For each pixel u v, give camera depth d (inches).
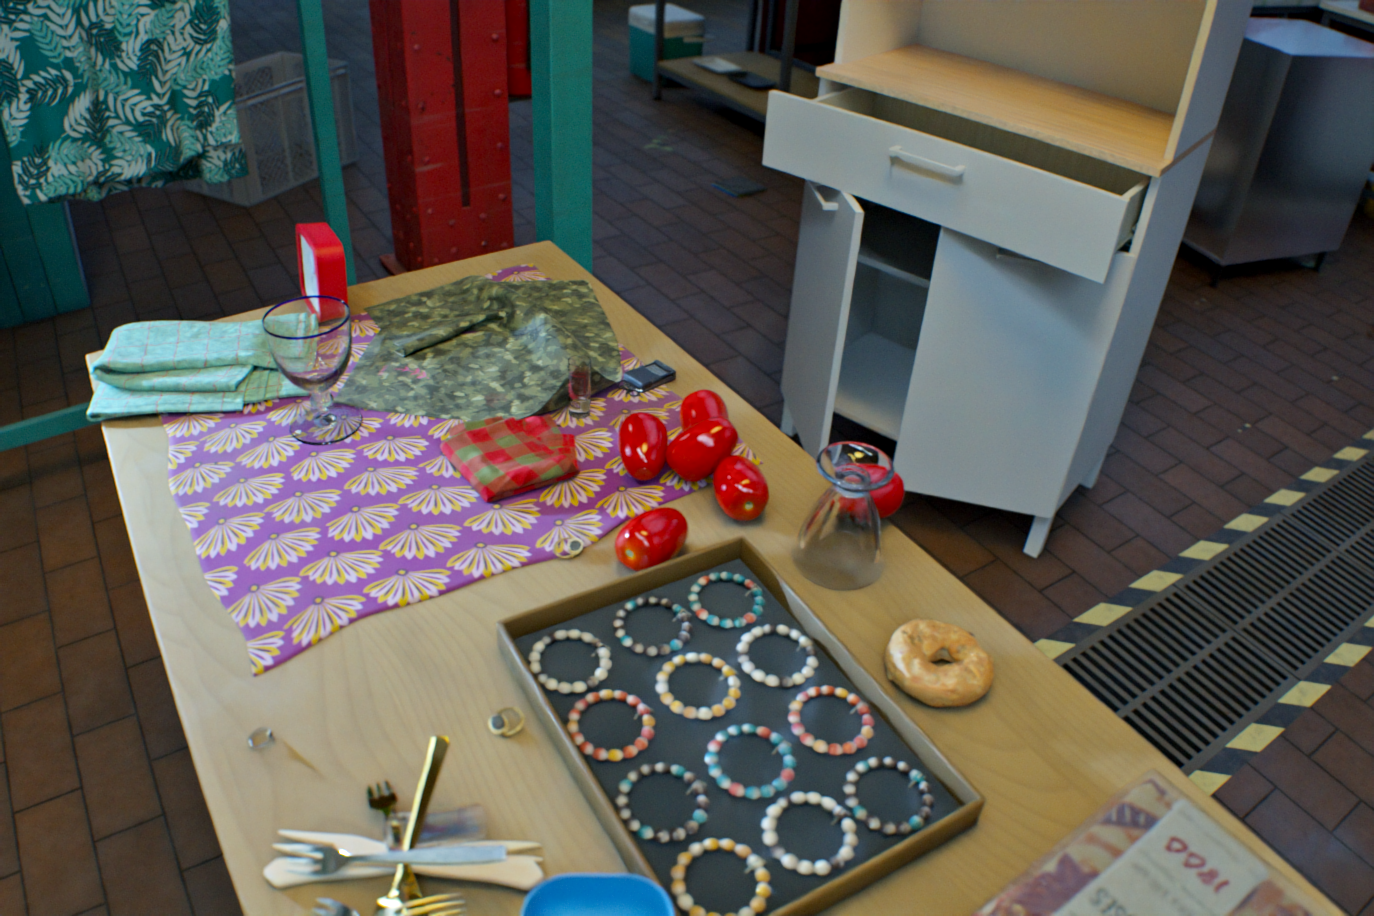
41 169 71.05
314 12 76.53
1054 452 78.91
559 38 54.19
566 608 34.09
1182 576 85.46
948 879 27.40
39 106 68.99
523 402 45.32
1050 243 64.82
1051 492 81.17
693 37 189.83
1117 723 32.13
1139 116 73.85
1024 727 31.91
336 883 26.30
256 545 36.94
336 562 36.48
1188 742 71.08
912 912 26.55
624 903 25.73
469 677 32.54
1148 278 74.84
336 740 30.15
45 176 71.61
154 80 71.48
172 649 32.57
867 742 30.80
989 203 66.39
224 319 50.53
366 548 37.18
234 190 139.35
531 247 58.61
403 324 50.44
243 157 81.06
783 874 27.01
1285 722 72.28
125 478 39.72
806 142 73.67
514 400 45.41
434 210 112.54
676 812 28.48
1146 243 69.14
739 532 39.06
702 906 26.12
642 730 30.40
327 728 30.49
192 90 74.62
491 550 37.46
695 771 29.66
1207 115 69.31
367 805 28.38
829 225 77.36
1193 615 81.53
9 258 106.29
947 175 67.47
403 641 33.62
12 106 67.48
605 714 31.21
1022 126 68.78
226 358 45.03
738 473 38.66
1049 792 29.87
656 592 35.69
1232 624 80.80
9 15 64.09
